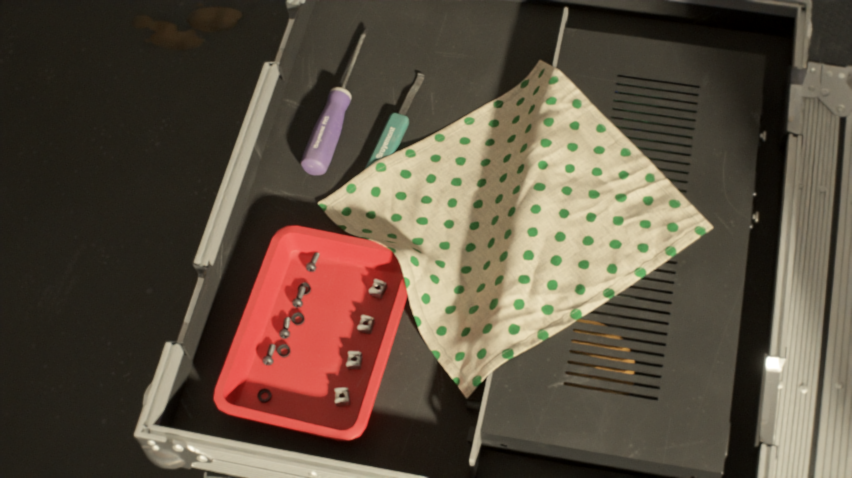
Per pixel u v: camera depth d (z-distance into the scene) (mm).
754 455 994
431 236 1121
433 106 1195
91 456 1790
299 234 1099
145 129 2072
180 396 1055
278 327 1083
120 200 2005
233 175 1116
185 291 1914
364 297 1092
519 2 1254
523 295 1034
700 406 978
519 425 980
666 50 1158
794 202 1058
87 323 1899
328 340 1073
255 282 1076
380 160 1151
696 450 960
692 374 992
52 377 1857
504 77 1207
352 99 1206
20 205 2016
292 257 1117
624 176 1089
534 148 1110
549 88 1140
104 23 2195
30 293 1932
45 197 2020
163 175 2023
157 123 2076
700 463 954
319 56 1236
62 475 1778
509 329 1019
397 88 1209
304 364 1063
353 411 1038
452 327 1057
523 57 1218
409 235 1122
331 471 964
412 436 1026
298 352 1069
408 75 1216
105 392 1839
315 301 1093
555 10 1246
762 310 1062
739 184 1079
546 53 1219
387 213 1136
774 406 992
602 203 1077
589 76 1148
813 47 1415
